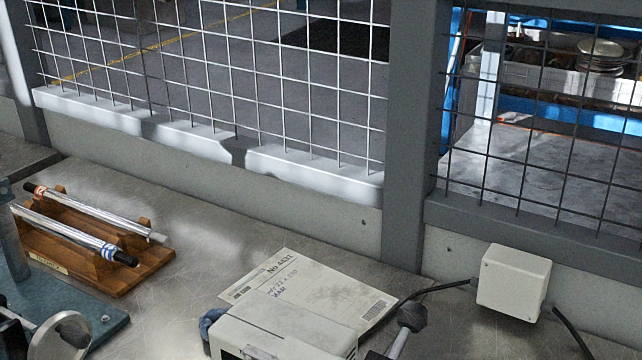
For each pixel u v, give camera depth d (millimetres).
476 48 3051
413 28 750
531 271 761
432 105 797
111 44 4962
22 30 1223
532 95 2833
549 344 778
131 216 1058
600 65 2675
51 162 1276
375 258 977
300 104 3788
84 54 4743
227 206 1116
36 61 1266
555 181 1059
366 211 945
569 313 830
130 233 924
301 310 641
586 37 3188
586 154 1145
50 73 4370
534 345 777
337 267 924
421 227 886
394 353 460
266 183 1036
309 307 846
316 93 3945
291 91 3984
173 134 1089
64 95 1234
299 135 3397
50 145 1346
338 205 970
